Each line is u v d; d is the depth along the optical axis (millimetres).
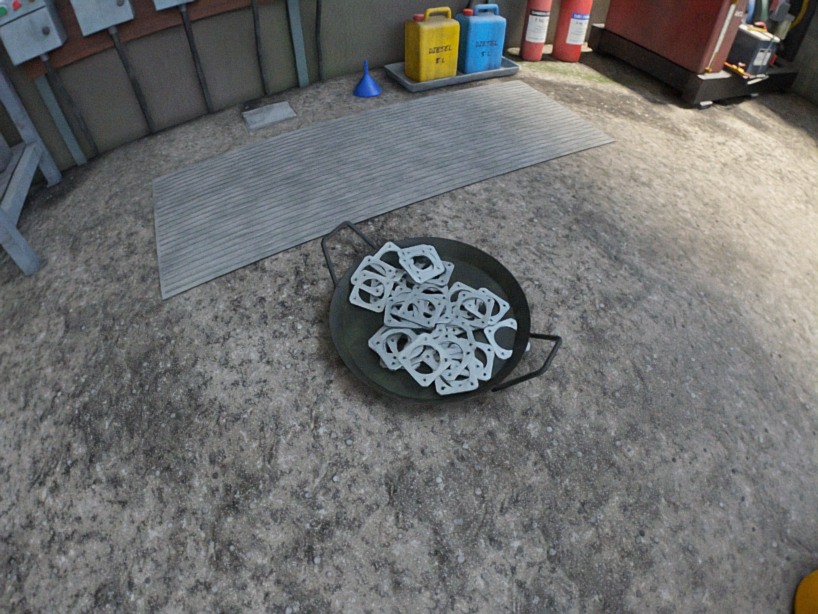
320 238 945
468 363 720
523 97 1458
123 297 831
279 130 1282
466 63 1537
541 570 523
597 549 537
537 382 718
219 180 1096
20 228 1007
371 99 1423
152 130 1295
